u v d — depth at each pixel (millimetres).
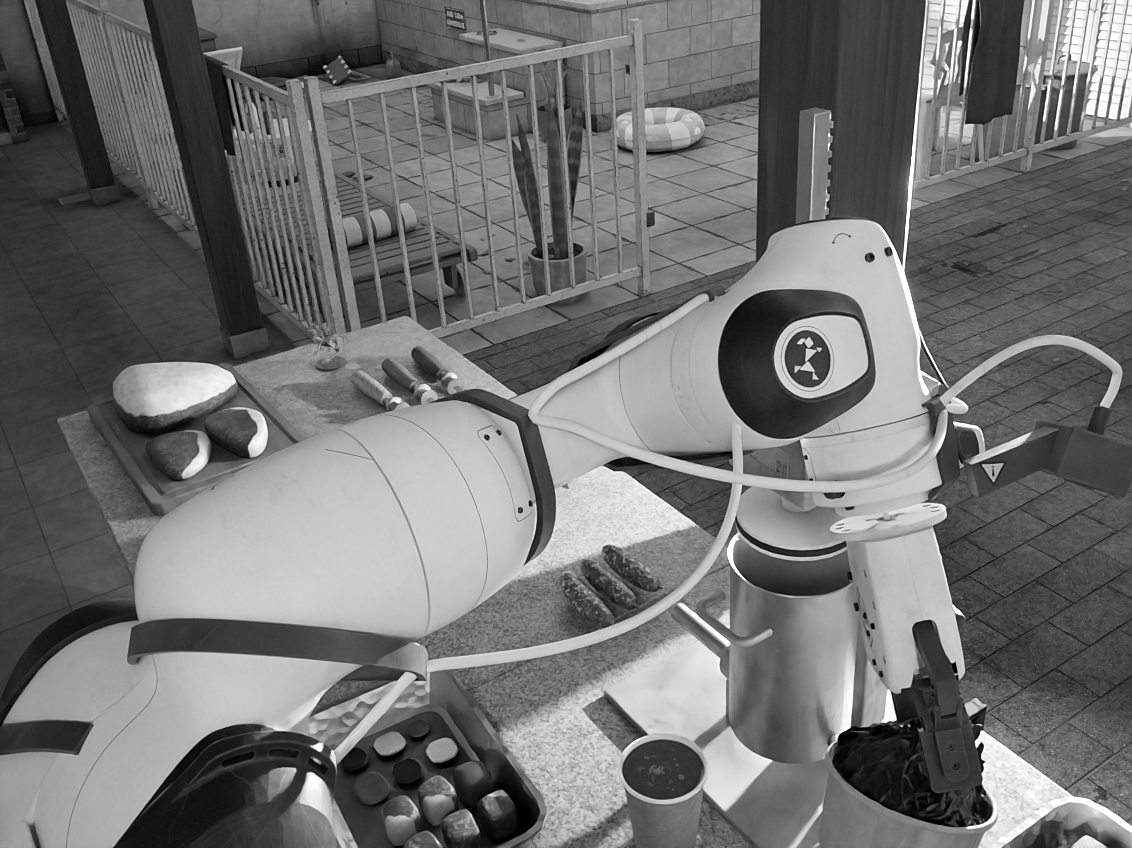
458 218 4131
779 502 1064
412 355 2180
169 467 1796
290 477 483
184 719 459
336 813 1194
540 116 7006
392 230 4627
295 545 464
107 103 6616
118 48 5822
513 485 527
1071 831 1098
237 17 9004
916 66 1279
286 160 3912
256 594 455
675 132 6625
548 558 1587
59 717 486
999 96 5568
